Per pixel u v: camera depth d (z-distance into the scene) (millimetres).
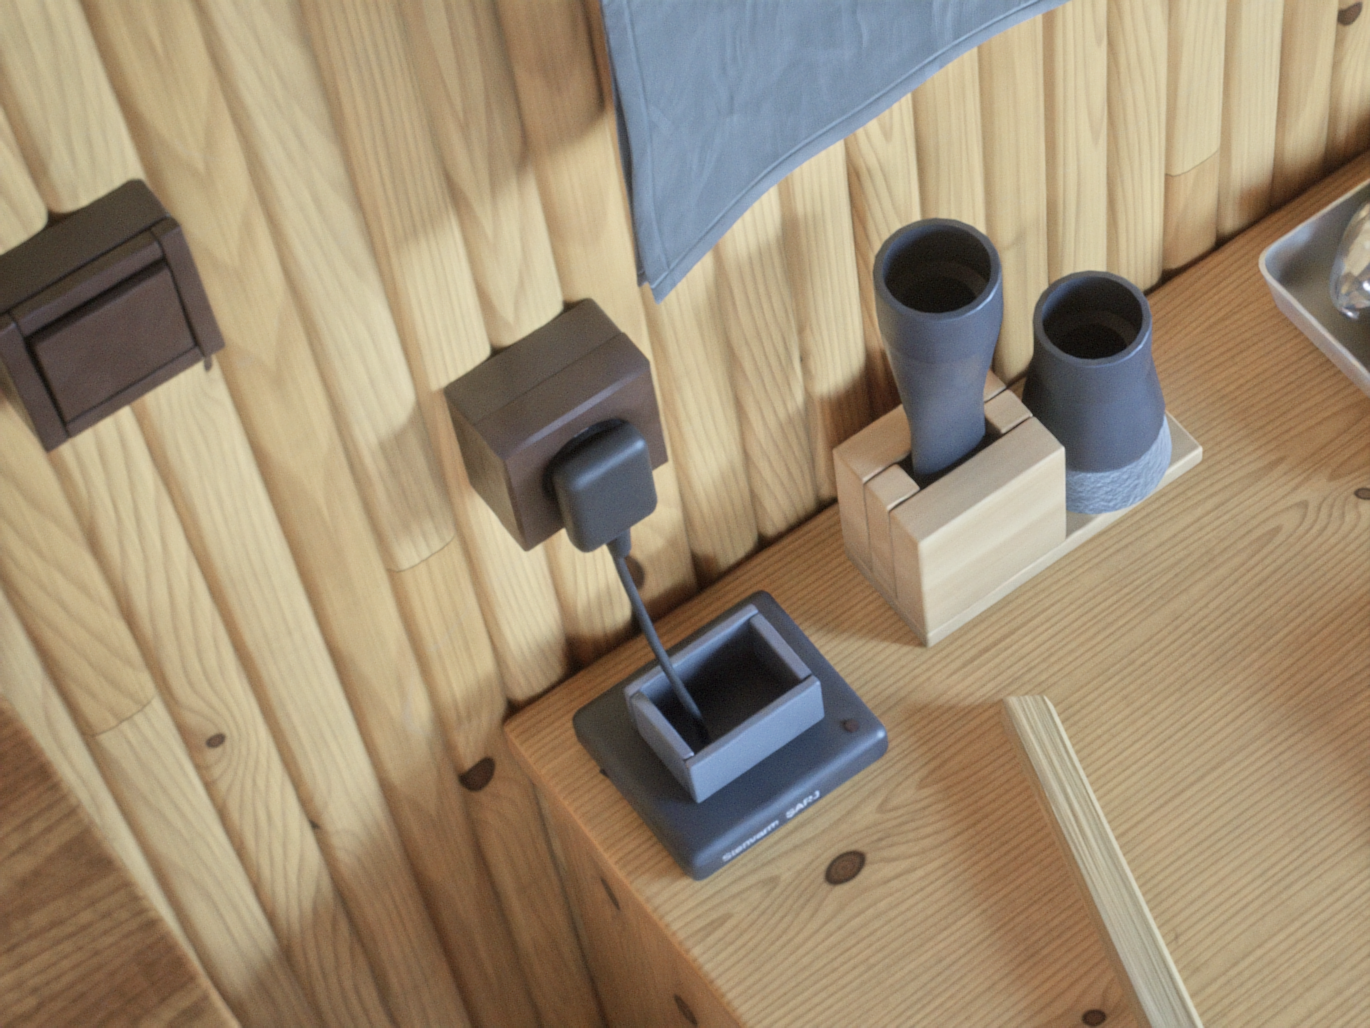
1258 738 1435
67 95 1029
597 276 1273
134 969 1126
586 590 1422
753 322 1364
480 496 1305
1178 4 1412
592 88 1194
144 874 1355
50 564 1179
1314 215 1543
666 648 1463
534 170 1213
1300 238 1542
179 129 1071
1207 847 1408
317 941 1478
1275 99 1519
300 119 1105
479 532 1341
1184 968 1379
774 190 1313
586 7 1171
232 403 1192
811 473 1480
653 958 1513
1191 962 1381
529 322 1265
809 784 1405
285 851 1410
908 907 1396
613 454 1258
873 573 1468
